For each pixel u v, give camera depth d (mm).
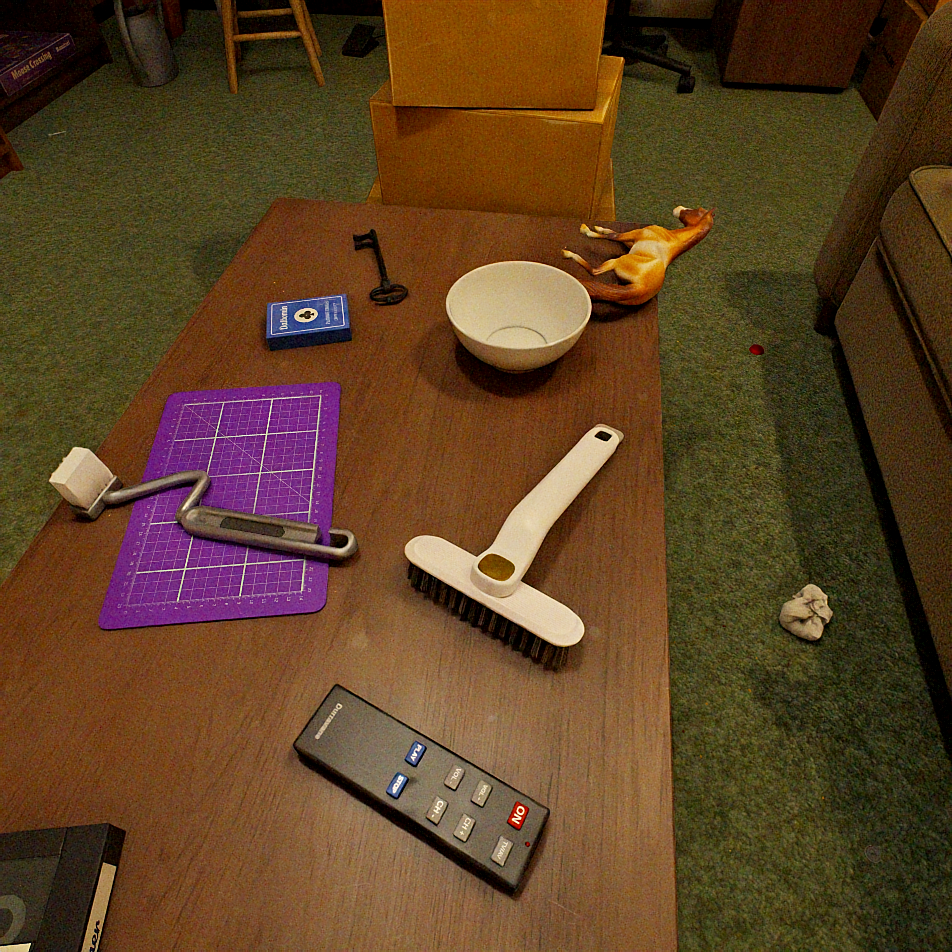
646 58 2184
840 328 1204
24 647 497
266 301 777
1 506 1109
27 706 468
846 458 1156
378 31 2643
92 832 393
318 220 895
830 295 1240
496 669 481
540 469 604
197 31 2669
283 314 729
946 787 809
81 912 367
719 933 717
